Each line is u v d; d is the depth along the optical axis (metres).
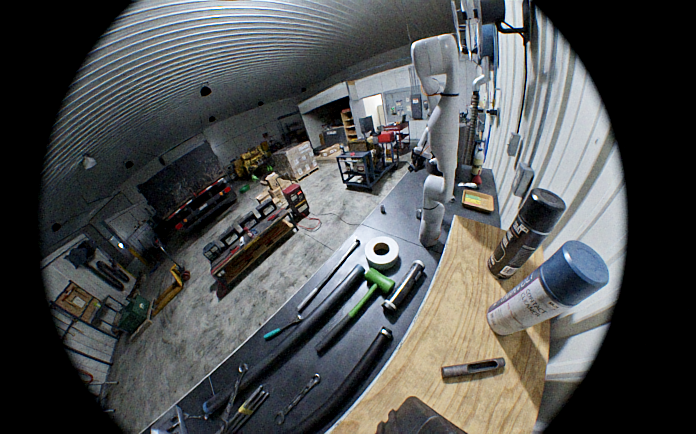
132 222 4.426
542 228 0.111
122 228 3.559
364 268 0.605
